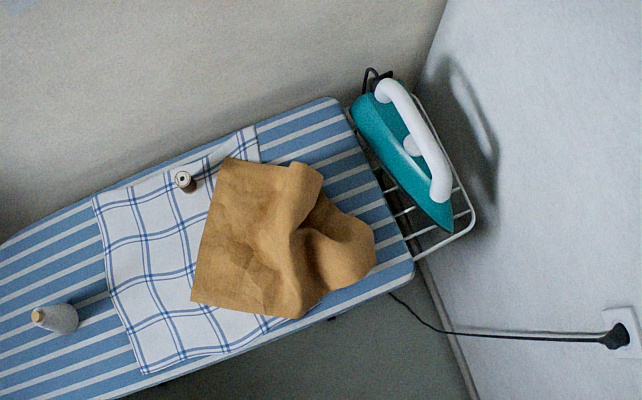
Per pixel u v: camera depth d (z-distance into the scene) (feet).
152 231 2.878
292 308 2.715
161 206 2.913
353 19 2.556
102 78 2.167
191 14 2.019
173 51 2.223
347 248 2.662
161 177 2.952
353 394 5.391
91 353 2.710
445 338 5.526
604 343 2.065
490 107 2.729
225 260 2.811
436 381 5.413
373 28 2.719
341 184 2.940
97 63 2.043
